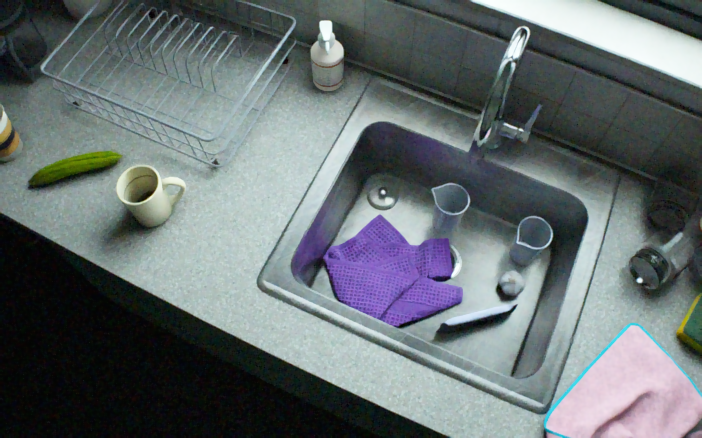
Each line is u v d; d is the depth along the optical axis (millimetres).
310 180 1126
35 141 1173
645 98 970
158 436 1770
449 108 1197
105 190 1120
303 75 1239
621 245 1063
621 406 900
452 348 1153
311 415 1803
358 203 1296
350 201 1273
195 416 1799
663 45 944
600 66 976
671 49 940
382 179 1322
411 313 1165
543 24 961
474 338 1161
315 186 1116
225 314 1010
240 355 1472
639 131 1042
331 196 1138
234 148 1130
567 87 1038
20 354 1880
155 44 1285
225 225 1085
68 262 1540
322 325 1002
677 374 942
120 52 1223
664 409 910
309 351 982
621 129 1060
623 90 981
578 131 1120
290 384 1513
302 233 1075
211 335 1407
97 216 1095
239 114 1196
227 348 1485
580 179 1123
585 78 1000
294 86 1226
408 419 936
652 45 943
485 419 929
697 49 941
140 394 1828
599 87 1002
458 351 1150
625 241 1067
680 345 977
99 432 1772
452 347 1154
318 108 1201
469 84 1152
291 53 1236
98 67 1258
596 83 997
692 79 912
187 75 1243
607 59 958
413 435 1345
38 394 1822
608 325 996
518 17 970
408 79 1223
